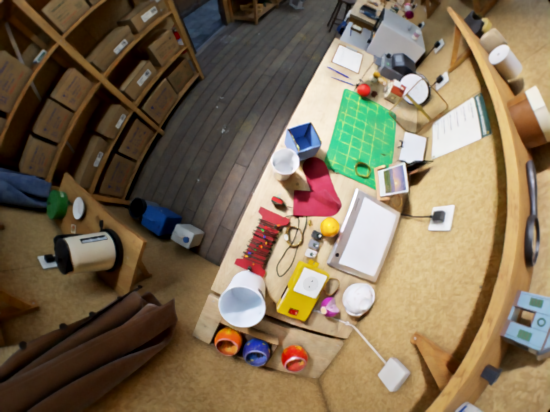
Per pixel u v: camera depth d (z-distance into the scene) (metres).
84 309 0.303
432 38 0.475
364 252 0.525
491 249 0.179
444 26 0.351
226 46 1.700
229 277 0.537
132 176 1.373
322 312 0.468
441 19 0.359
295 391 0.400
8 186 0.233
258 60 1.661
